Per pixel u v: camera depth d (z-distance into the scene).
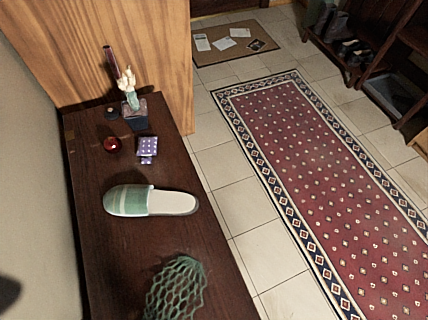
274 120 1.513
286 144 1.422
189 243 0.664
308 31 1.870
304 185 1.288
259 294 1.017
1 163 0.513
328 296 1.016
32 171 0.631
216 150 1.383
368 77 1.645
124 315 0.571
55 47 0.776
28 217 0.543
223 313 0.584
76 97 0.944
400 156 1.426
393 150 1.446
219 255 0.652
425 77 1.516
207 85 1.655
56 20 0.719
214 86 1.653
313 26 1.883
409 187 1.322
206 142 1.408
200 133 1.439
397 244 1.150
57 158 0.830
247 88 1.642
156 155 0.792
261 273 1.060
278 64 1.811
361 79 1.631
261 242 1.129
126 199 0.663
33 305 0.462
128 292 0.597
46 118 0.856
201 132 1.443
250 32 1.988
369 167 1.363
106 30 0.796
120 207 0.665
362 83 1.645
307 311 0.995
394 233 1.177
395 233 1.177
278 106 1.577
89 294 0.591
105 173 0.761
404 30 1.362
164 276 0.619
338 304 1.003
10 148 0.566
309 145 1.426
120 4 0.753
